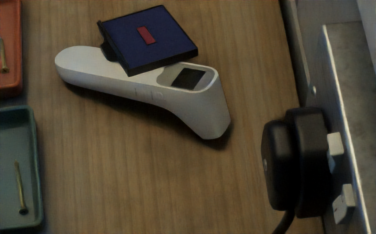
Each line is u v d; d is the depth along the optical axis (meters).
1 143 0.681
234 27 0.737
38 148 0.683
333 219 0.432
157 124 0.692
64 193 0.664
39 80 0.714
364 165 0.381
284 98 0.703
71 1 0.753
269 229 0.647
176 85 0.658
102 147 0.683
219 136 0.667
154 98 0.663
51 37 0.735
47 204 0.659
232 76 0.713
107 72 0.677
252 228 0.648
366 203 0.372
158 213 0.655
